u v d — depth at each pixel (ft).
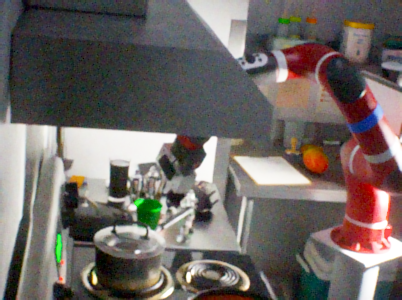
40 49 3.989
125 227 6.586
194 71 4.139
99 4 4.826
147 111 4.178
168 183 6.964
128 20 4.712
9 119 4.178
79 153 8.753
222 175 9.076
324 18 10.644
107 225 7.451
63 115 4.123
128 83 4.112
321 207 11.616
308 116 11.097
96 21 4.552
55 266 5.251
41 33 4.025
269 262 11.812
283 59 7.002
